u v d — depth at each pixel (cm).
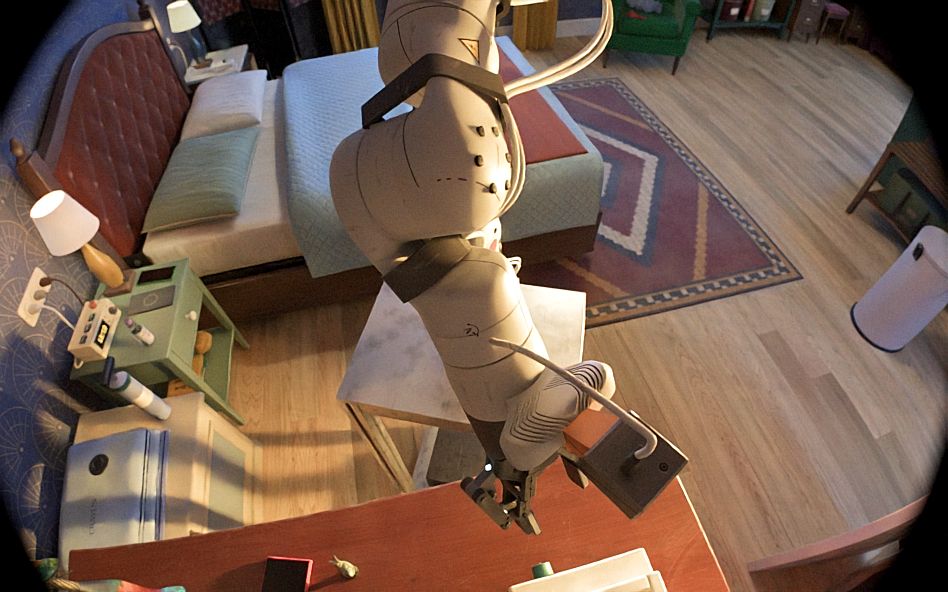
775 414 171.2
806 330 194.8
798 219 240.4
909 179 203.1
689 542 61.0
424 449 155.6
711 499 153.3
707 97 327.0
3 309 107.7
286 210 173.1
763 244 228.4
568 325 85.6
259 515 154.1
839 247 226.1
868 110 322.0
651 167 271.7
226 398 167.9
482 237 29.6
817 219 240.1
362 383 79.8
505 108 23.2
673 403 177.2
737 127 300.2
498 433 30.9
